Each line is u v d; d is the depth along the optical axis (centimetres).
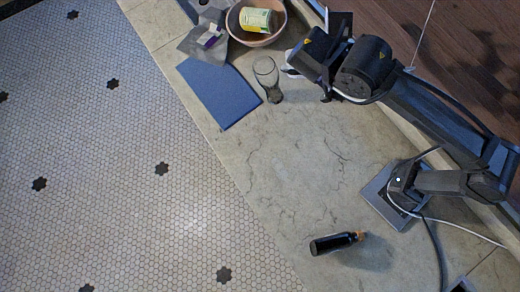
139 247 176.7
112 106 208.0
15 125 205.1
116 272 172.5
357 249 87.8
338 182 94.4
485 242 87.4
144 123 203.1
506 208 115.4
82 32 229.7
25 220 183.6
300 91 105.3
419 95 46.8
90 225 181.6
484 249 86.8
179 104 207.1
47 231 181.1
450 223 89.0
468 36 62.3
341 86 47.4
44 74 218.1
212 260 173.4
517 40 52.1
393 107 47.5
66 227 181.6
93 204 185.8
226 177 189.3
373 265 86.2
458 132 48.2
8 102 211.2
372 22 86.4
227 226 179.5
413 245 87.7
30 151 198.5
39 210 185.4
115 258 175.0
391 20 80.4
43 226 182.2
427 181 69.9
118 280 171.0
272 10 105.4
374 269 85.9
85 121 204.7
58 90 213.4
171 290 168.6
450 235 88.3
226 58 110.6
